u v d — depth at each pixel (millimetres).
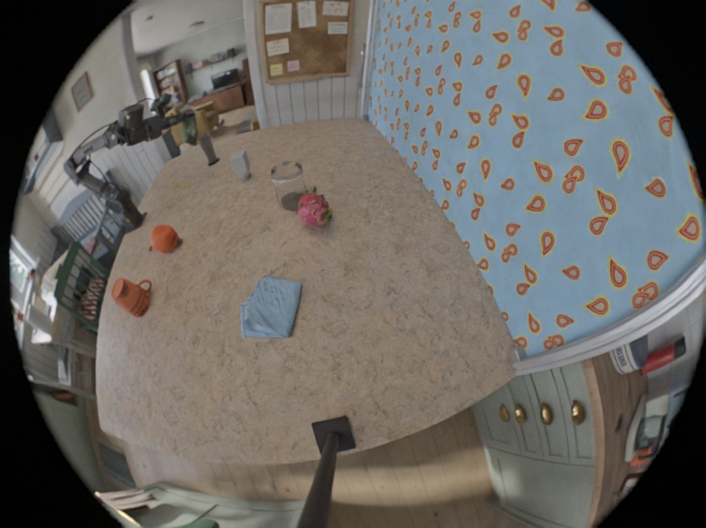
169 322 327
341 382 315
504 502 433
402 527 522
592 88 73
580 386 299
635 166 67
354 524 540
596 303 170
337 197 544
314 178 586
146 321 315
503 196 331
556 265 245
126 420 173
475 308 400
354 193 557
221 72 2585
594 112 94
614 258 135
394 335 364
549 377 419
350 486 696
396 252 461
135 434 165
